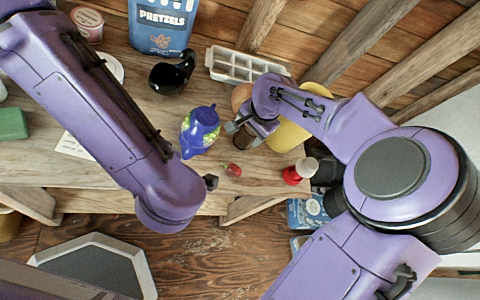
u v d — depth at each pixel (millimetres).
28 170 543
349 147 263
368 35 935
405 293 189
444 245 195
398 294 190
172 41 735
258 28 866
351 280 193
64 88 238
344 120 282
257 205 1018
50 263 921
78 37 245
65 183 559
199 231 1408
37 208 893
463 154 175
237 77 874
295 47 1144
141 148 274
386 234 190
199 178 343
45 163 559
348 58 1021
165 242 1320
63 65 228
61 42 232
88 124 257
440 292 1194
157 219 301
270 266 1485
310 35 1087
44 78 236
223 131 770
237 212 1215
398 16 852
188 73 739
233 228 1488
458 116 1187
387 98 1304
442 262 1187
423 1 971
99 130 260
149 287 1032
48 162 562
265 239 1538
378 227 195
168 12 673
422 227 175
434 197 169
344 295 192
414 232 182
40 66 230
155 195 286
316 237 235
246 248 1472
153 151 289
